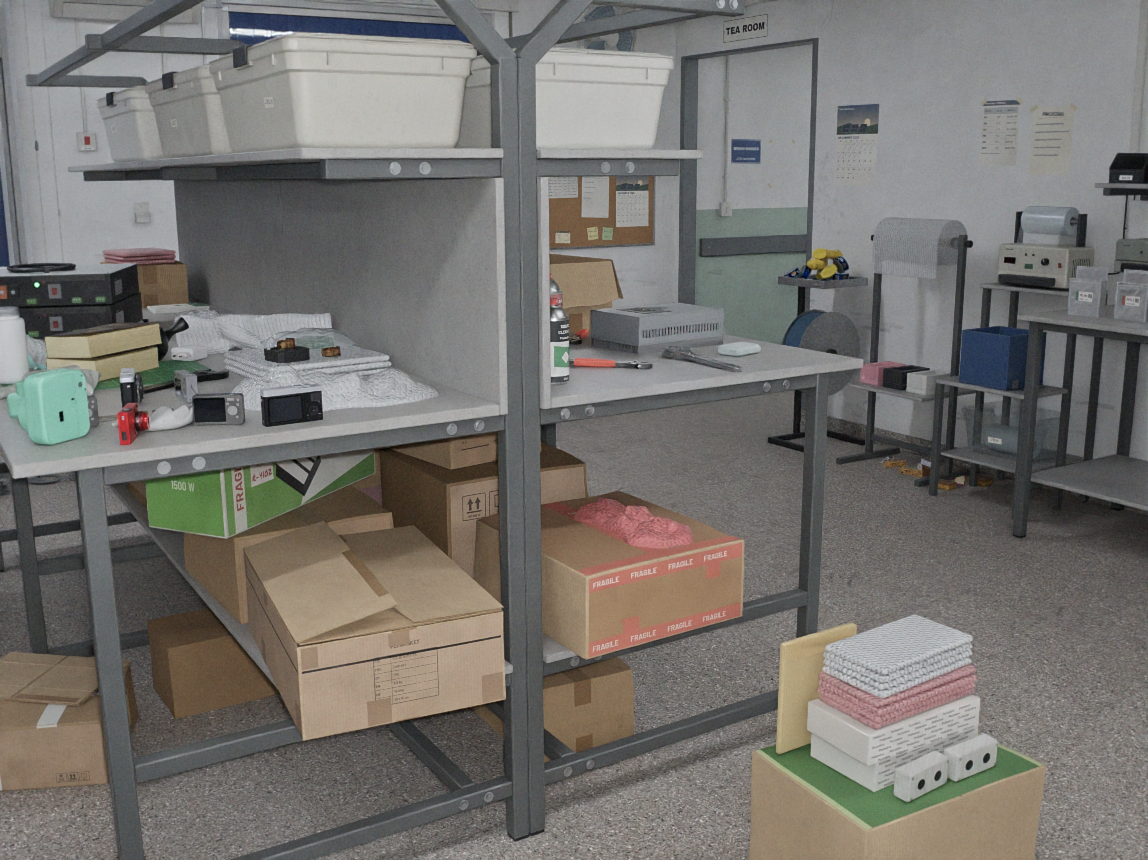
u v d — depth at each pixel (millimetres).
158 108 2897
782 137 7785
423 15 6311
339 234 2896
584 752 2583
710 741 2935
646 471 5607
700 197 7507
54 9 5185
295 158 1987
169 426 2033
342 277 2913
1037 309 5183
